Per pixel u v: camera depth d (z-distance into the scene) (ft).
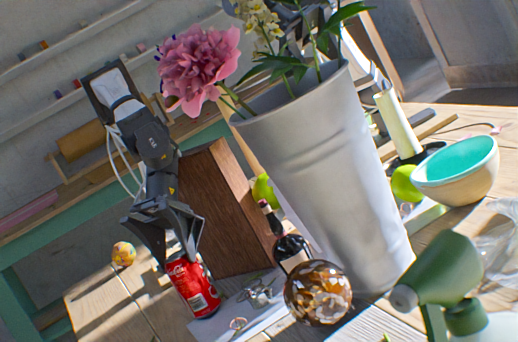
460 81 18.889
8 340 13.601
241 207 5.366
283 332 4.534
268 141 4.125
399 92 20.300
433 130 6.411
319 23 5.271
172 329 5.373
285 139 4.084
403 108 7.484
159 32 13.780
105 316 6.279
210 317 5.217
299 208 4.301
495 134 5.715
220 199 5.424
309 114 4.035
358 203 4.208
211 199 5.464
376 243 4.284
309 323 4.182
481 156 5.023
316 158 4.107
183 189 5.548
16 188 13.415
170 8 13.791
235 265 5.630
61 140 13.082
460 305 2.345
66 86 13.472
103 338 5.859
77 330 6.304
